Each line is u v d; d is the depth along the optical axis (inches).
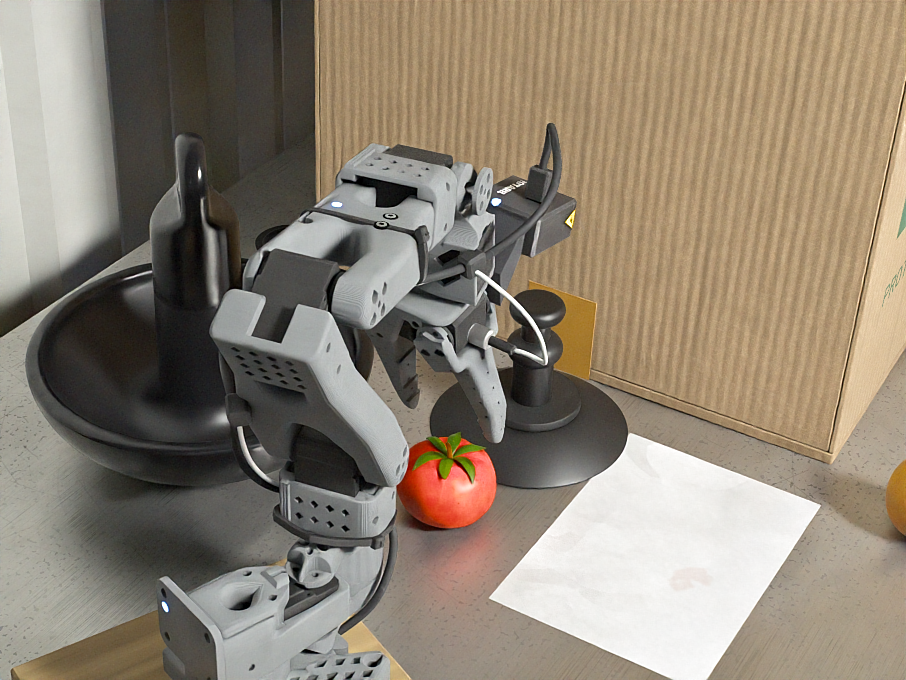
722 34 36.08
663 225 39.26
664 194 38.83
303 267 27.55
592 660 34.49
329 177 43.91
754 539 37.81
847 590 36.54
